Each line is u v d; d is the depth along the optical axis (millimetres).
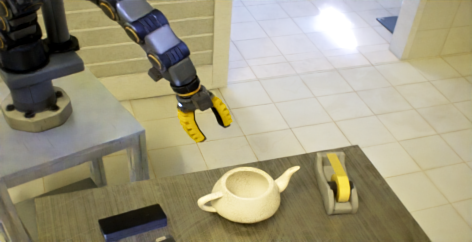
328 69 2886
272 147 2383
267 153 2351
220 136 2424
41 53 1260
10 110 1349
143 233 1042
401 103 2680
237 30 3159
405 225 1086
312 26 3240
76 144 1329
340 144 2419
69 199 1099
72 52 1332
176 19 2344
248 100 2639
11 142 1323
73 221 1056
